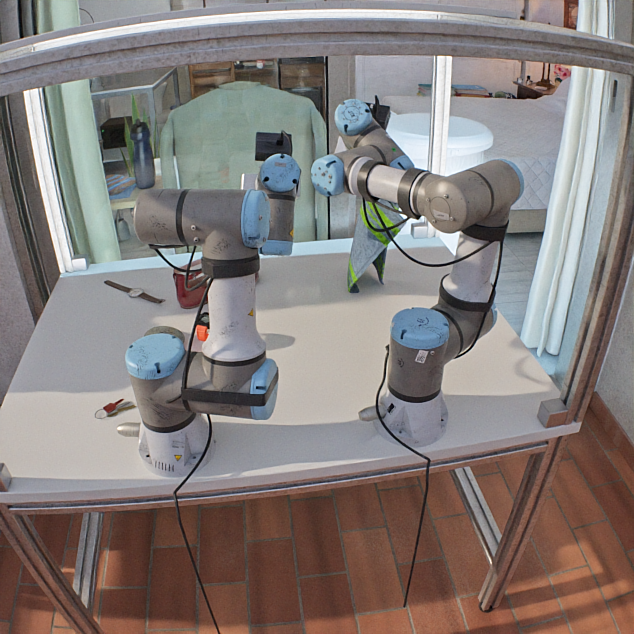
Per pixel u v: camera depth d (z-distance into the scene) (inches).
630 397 67.57
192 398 29.83
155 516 63.44
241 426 37.08
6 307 57.62
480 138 75.27
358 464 34.33
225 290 27.95
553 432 36.18
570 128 68.53
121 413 38.15
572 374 34.80
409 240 61.39
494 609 51.86
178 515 30.69
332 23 20.46
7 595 51.75
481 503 53.87
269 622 51.86
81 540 50.07
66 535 60.18
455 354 34.10
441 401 35.34
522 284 109.45
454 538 60.19
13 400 39.13
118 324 48.01
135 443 35.65
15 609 50.34
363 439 35.87
